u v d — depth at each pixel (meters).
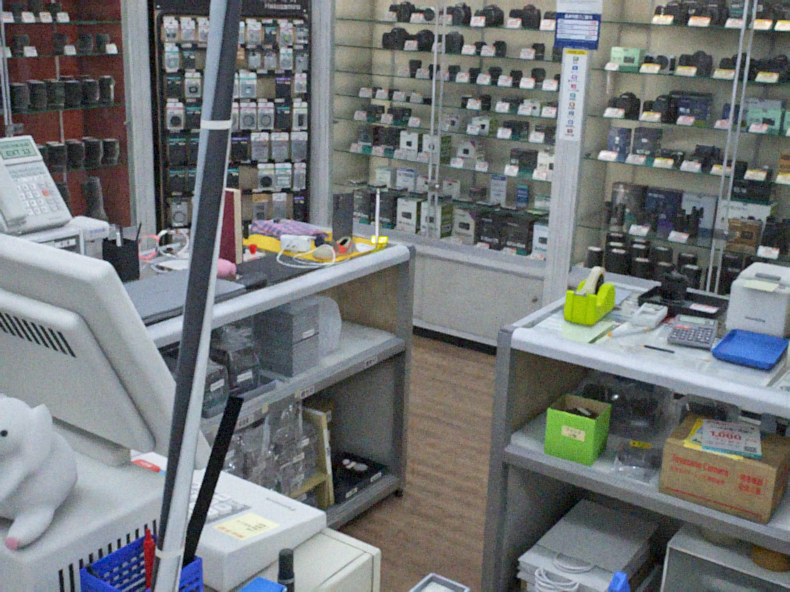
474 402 4.267
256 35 4.911
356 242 3.183
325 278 2.819
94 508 1.010
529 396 2.618
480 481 3.576
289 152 5.140
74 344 0.951
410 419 4.074
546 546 2.656
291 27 4.833
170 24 4.637
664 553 2.949
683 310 2.547
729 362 2.270
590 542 2.683
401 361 3.283
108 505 1.017
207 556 1.128
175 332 2.357
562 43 4.231
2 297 0.993
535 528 2.843
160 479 1.074
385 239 3.165
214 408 2.603
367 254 3.291
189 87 4.745
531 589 2.623
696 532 2.389
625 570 2.580
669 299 2.621
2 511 0.948
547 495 2.869
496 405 2.472
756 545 2.257
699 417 2.392
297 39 4.986
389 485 3.355
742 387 2.107
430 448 3.821
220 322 2.482
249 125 4.902
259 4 4.865
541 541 2.679
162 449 1.068
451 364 4.695
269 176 5.018
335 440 3.573
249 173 5.101
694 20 3.975
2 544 0.942
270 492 1.312
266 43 4.817
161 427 1.026
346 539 1.263
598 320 2.491
